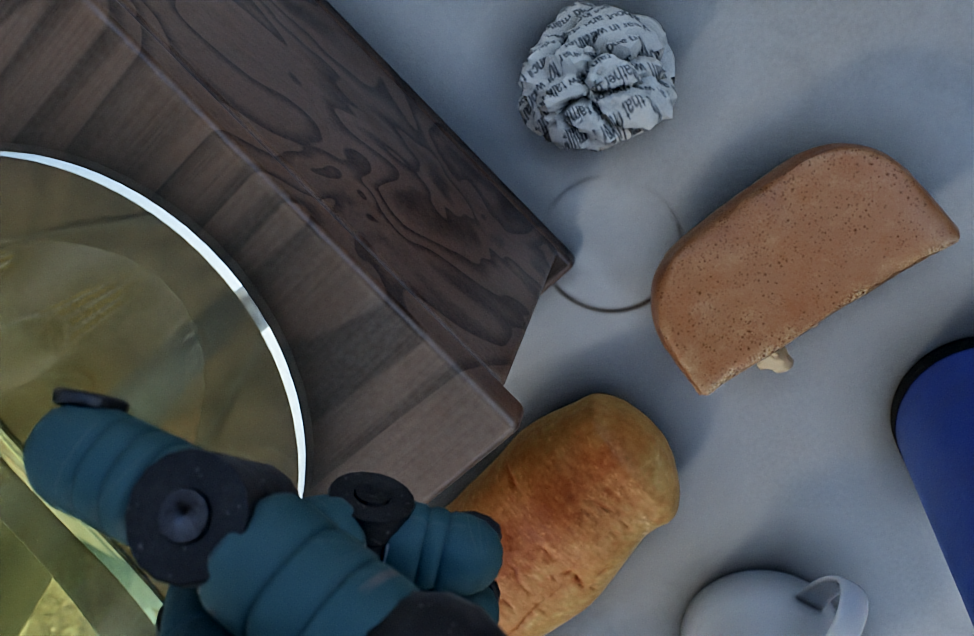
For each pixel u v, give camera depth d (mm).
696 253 436
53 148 319
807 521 518
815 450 505
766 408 503
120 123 312
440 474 333
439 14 468
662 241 485
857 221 419
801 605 503
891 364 485
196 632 137
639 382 510
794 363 493
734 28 449
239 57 354
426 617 120
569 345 510
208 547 128
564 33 434
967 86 440
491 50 469
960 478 388
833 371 491
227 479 129
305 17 434
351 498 171
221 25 361
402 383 325
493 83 474
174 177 315
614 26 417
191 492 129
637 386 510
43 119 316
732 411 506
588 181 481
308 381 330
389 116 429
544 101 423
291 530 128
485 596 184
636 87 416
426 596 125
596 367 511
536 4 459
